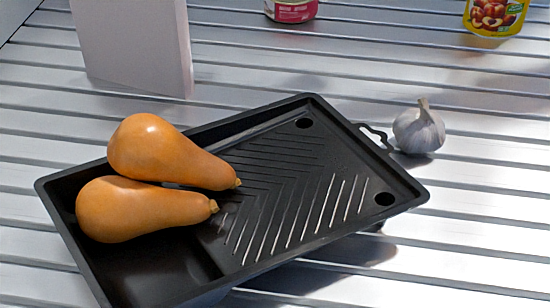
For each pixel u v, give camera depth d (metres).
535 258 0.670
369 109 0.832
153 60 0.818
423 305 0.625
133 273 0.649
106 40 0.823
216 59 0.909
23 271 0.653
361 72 0.888
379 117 0.821
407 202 0.645
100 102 0.842
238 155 0.724
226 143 0.737
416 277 0.652
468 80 0.875
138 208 0.638
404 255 0.668
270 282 0.644
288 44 0.935
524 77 0.880
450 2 1.016
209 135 0.728
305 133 0.742
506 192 0.738
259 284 0.642
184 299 0.565
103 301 0.564
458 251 0.683
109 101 0.843
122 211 0.635
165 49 0.798
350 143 0.722
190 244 0.664
